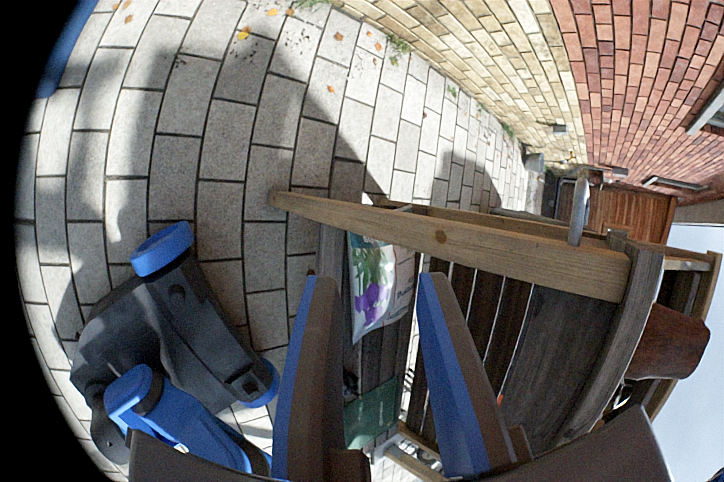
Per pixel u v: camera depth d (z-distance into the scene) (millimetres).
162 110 395
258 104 638
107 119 250
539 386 264
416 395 1029
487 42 930
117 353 225
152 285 323
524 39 838
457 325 60
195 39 399
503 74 1211
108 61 183
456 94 1450
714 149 938
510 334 780
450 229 319
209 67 471
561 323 256
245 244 683
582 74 961
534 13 655
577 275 224
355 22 821
